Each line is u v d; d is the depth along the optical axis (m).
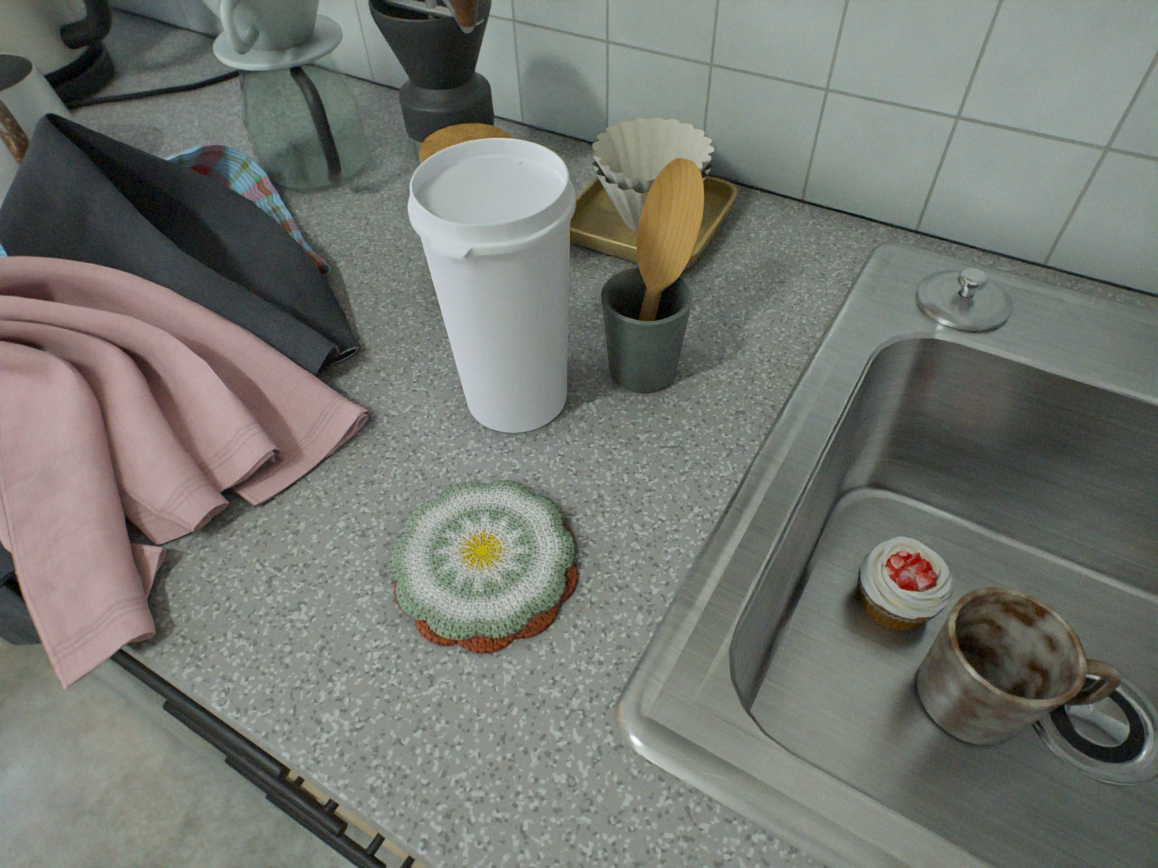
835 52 0.592
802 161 0.664
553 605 0.429
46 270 0.537
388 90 0.852
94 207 0.555
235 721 0.399
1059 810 0.515
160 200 0.625
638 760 0.379
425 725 0.393
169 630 0.433
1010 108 0.556
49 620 0.427
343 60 0.867
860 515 0.671
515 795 0.370
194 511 0.462
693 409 0.530
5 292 0.543
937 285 0.592
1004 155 0.579
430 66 0.585
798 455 0.498
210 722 0.507
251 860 1.170
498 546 0.450
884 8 0.555
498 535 0.456
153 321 0.559
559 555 0.445
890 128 0.608
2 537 0.454
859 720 0.557
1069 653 0.503
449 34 0.562
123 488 0.477
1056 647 0.516
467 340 0.458
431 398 0.544
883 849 0.349
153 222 0.634
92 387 0.525
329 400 0.521
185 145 0.785
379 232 0.678
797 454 0.498
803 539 0.553
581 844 0.356
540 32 0.713
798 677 0.579
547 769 0.378
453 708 0.399
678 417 0.525
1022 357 0.550
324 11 0.833
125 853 1.183
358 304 0.614
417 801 0.370
